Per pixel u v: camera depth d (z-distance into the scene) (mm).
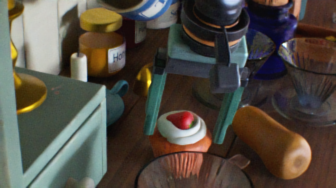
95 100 685
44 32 899
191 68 663
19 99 652
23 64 859
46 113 649
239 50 652
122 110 857
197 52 641
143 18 775
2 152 506
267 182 759
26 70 728
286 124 874
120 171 768
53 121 637
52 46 932
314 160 802
